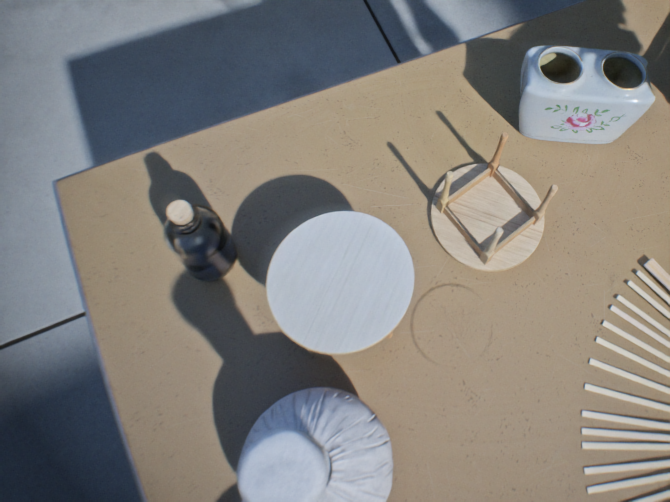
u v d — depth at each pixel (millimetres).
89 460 1057
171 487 427
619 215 563
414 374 481
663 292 528
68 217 506
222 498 428
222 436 447
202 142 550
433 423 467
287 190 538
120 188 523
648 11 680
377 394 472
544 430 474
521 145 585
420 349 490
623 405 488
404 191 550
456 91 605
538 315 513
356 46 1523
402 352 488
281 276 429
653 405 486
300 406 399
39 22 1454
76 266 491
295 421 388
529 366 494
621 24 667
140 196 522
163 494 424
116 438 1080
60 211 512
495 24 1604
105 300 480
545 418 478
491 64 625
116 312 477
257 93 1432
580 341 507
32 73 1390
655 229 561
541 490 454
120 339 469
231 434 448
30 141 1315
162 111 1384
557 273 531
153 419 446
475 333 501
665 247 554
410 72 609
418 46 1545
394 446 457
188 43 1472
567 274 532
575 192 569
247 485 300
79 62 1417
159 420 446
